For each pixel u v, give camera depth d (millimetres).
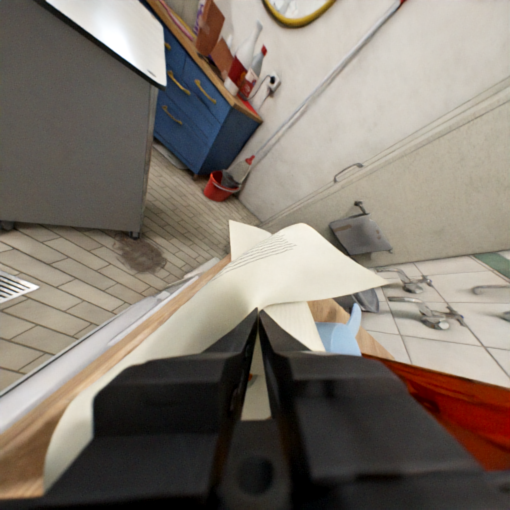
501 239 443
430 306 441
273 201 1478
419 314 439
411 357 369
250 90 846
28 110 232
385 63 682
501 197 378
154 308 178
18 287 481
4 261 486
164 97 836
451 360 329
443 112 722
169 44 664
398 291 538
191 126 900
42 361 454
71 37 176
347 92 787
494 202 389
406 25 601
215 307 82
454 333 363
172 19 620
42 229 572
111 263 667
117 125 272
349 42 677
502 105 285
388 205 489
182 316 70
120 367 51
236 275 112
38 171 333
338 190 520
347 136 916
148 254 785
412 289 502
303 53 747
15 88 207
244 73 680
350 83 761
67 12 158
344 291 91
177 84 736
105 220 578
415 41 618
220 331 79
